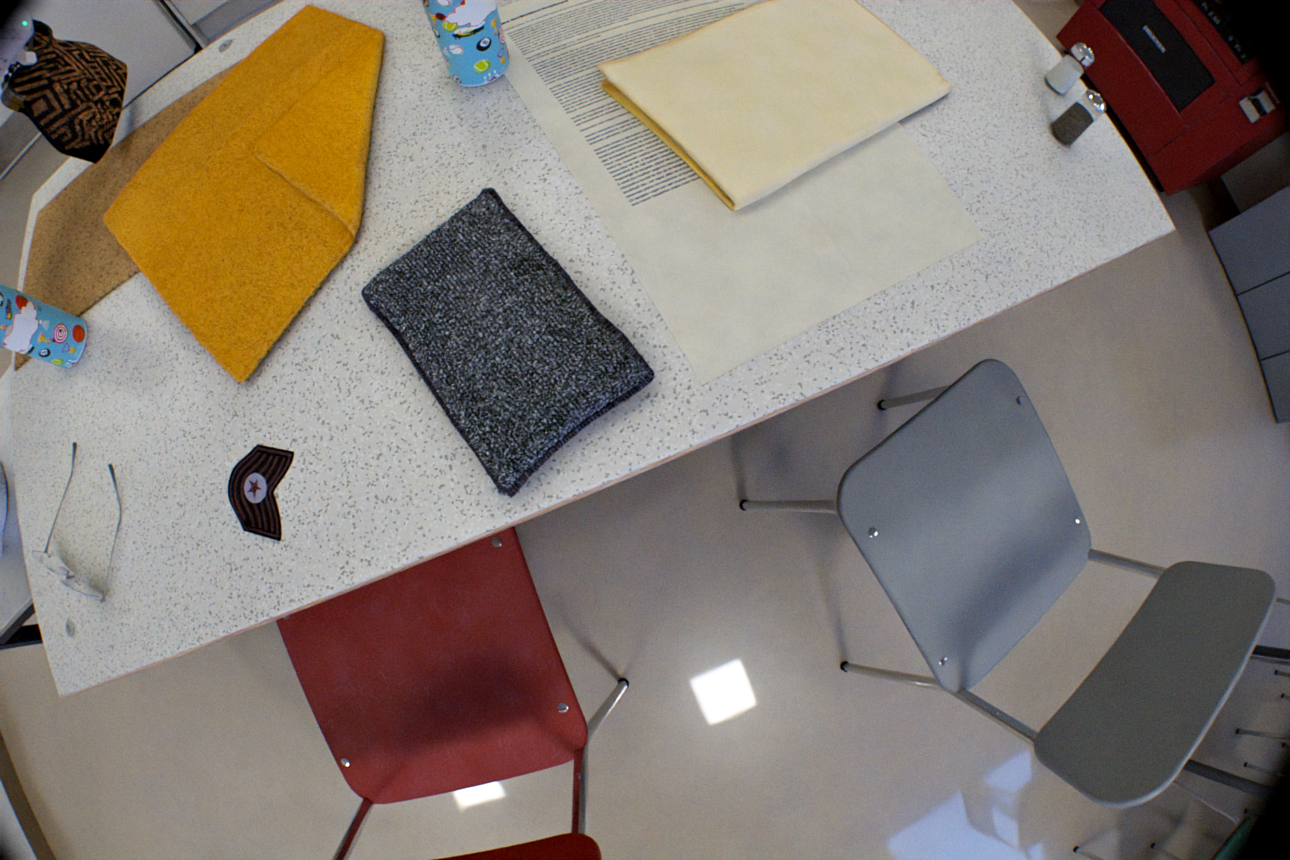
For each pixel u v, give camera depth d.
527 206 0.415
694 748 1.042
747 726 1.048
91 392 0.396
